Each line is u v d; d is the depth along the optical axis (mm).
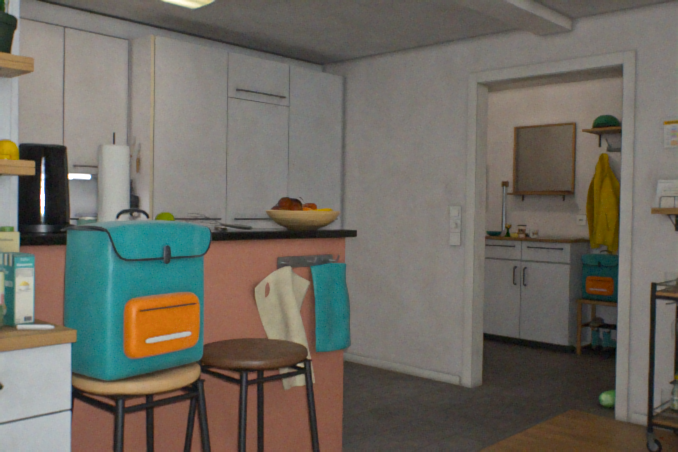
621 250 3961
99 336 1642
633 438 3660
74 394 1781
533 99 6436
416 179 4970
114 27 4275
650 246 3863
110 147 2150
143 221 1742
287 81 4982
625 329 3946
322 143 5255
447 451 3420
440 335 4831
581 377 5002
